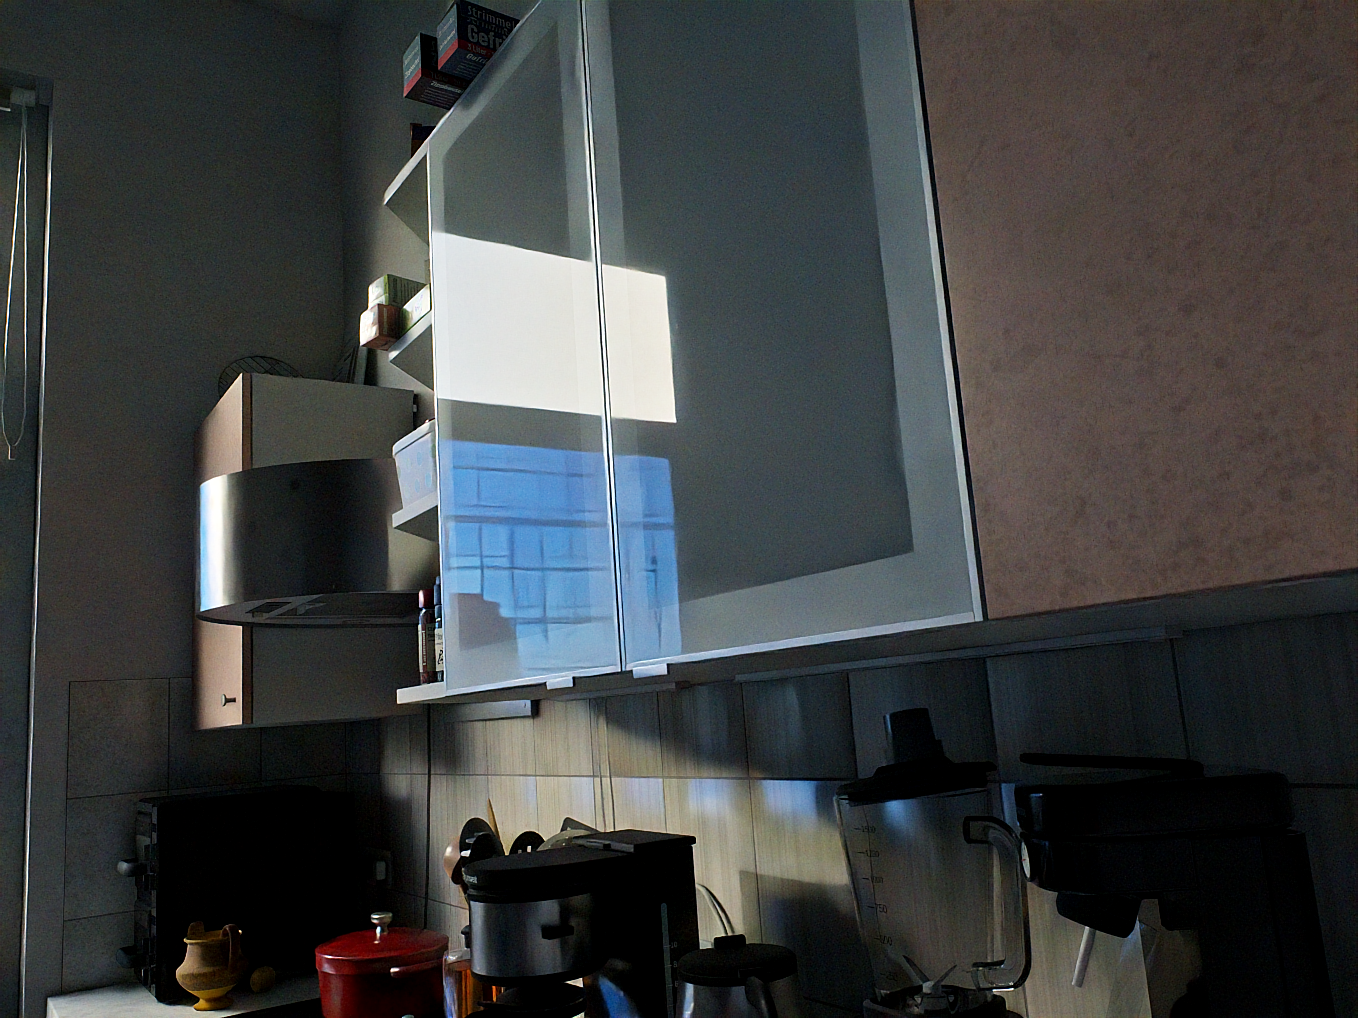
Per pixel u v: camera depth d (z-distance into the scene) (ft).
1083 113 1.890
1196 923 2.357
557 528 3.445
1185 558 1.703
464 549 4.048
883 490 2.258
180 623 8.260
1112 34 1.849
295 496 5.589
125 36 8.843
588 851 4.274
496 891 3.942
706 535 2.773
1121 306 1.814
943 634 2.293
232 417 7.402
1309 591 1.797
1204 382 1.688
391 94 8.634
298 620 6.851
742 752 4.532
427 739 7.267
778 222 2.583
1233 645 2.838
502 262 3.871
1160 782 2.424
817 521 2.425
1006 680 3.433
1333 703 2.629
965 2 2.124
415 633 7.553
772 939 4.325
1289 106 1.598
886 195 2.286
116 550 8.109
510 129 3.861
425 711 7.460
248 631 6.949
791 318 2.528
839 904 4.016
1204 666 2.900
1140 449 1.774
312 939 7.387
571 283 3.433
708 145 2.837
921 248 2.197
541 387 3.577
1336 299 1.533
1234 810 2.387
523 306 3.715
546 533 3.506
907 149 2.241
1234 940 2.346
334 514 5.568
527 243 3.709
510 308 3.800
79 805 7.661
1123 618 2.184
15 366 8.325
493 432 3.876
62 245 8.290
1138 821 2.397
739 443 2.674
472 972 3.984
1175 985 2.517
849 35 2.402
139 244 8.604
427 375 5.058
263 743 8.413
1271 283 1.609
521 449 3.682
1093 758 2.543
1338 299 1.530
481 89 4.091
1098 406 1.842
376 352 8.682
